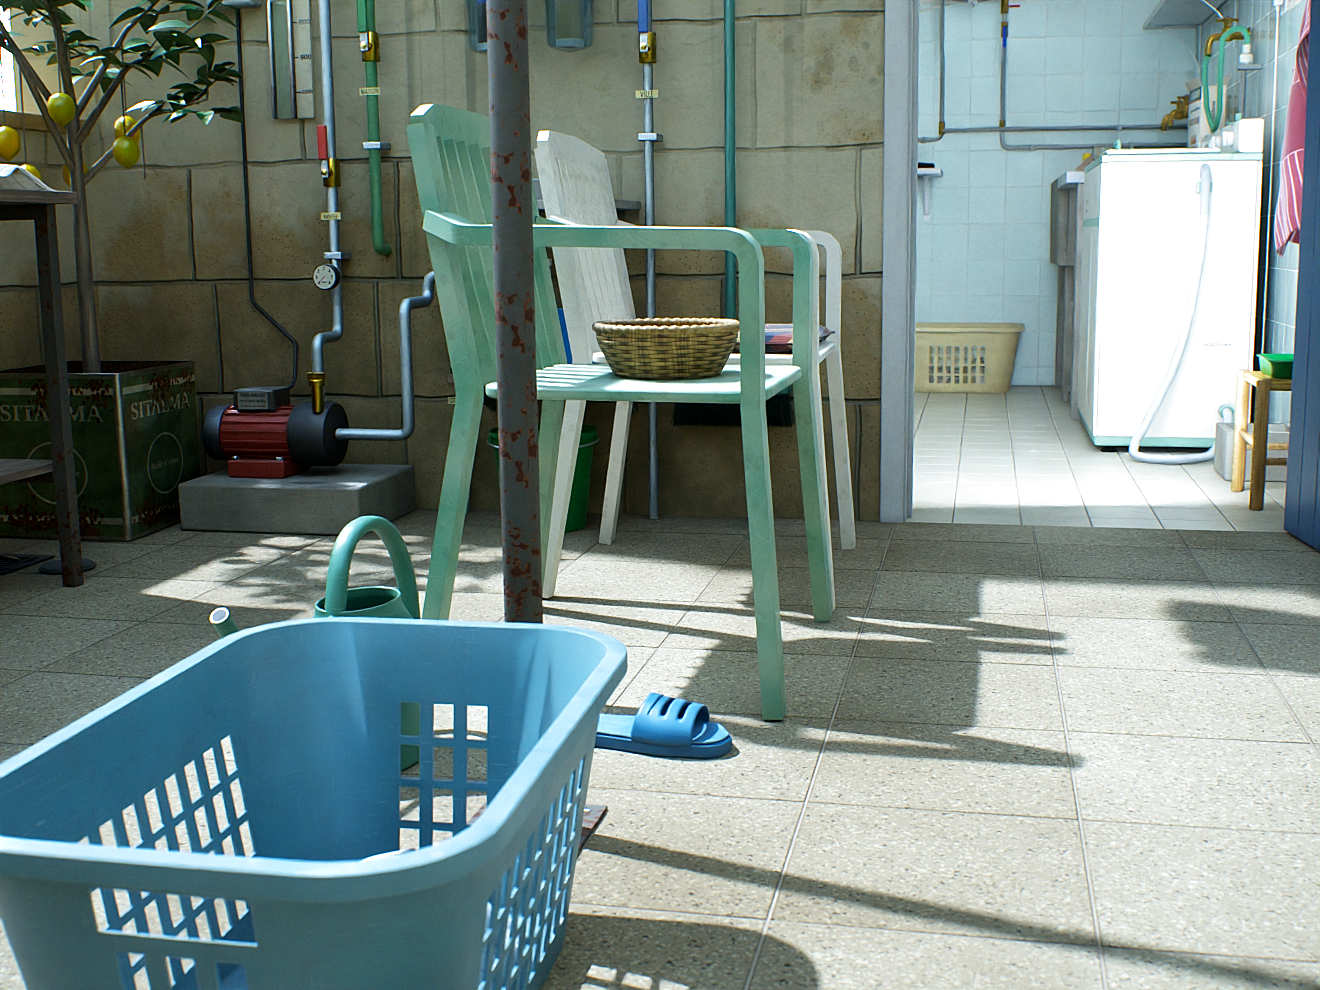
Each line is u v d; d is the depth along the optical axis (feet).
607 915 4.601
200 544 10.417
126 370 11.506
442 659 4.670
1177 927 4.447
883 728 6.324
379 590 6.138
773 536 6.454
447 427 11.571
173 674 4.157
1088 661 7.268
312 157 11.441
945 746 6.087
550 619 8.230
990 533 10.438
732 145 10.568
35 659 7.537
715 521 11.021
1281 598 8.456
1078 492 12.052
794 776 5.777
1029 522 10.819
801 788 5.649
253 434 11.005
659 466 11.250
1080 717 6.423
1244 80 15.437
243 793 4.436
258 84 11.438
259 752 4.553
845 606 8.430
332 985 2.970
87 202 11.852
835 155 10.578
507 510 5.044
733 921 4.550
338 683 4.725
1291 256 13.170
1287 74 13.449
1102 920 4.506
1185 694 6.718
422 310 11.455
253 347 11.819
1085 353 15.404
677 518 11.160
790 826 5.282
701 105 10.725
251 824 4.454
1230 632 7.756
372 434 10.967
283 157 11.493
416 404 11.596
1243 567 9.260
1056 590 8.734
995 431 15.884
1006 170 20.309
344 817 4.719
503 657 4.633
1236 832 5.149
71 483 9.062
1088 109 19.940
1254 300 13.639
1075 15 19.774
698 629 7.979
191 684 4.222
